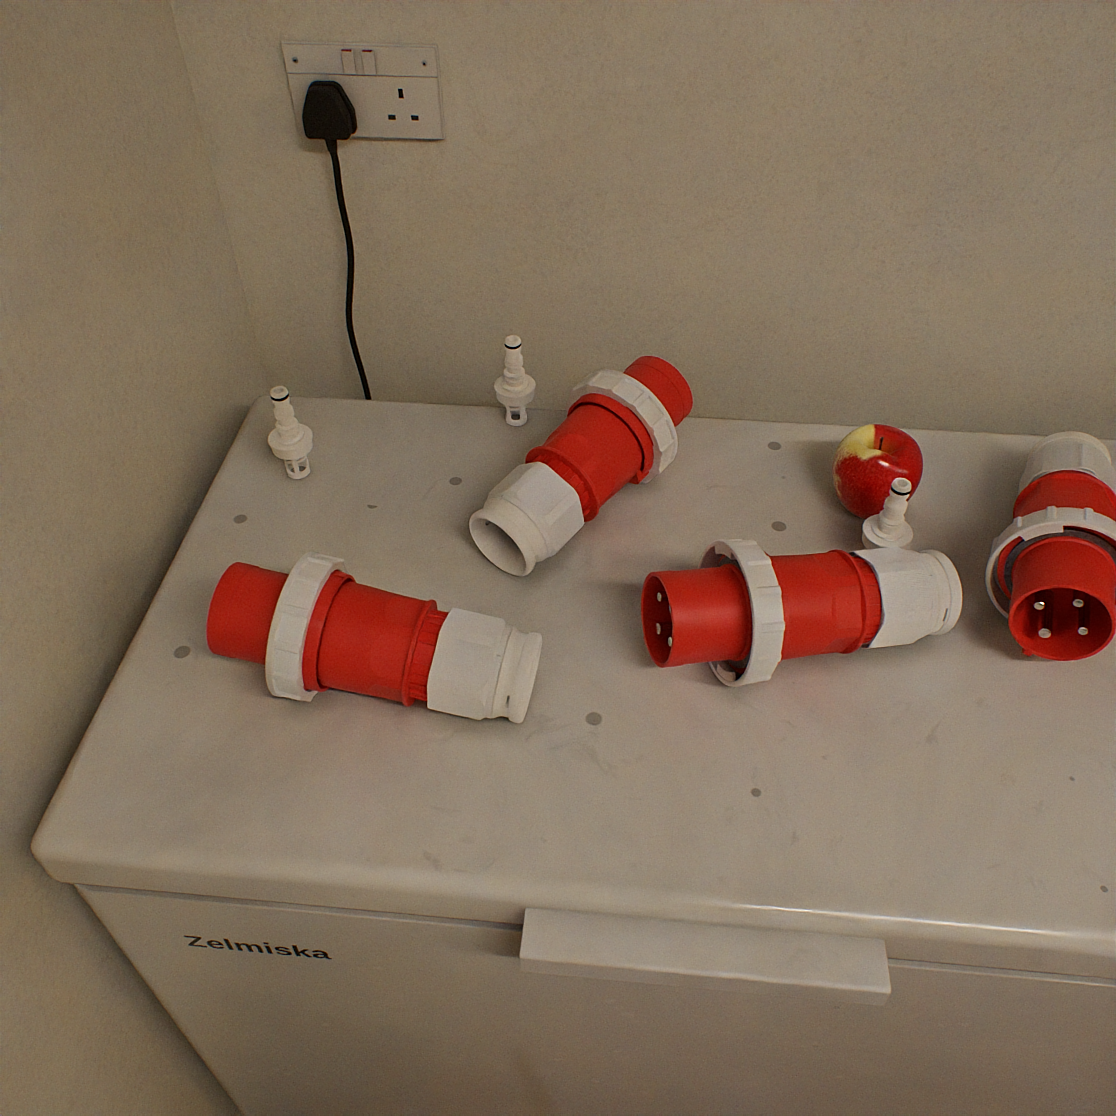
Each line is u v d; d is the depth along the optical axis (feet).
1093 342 3.499
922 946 2.211
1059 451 2.902
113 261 2.783
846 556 2.557
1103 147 3.036
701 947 2.202
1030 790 2.394
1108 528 2.489
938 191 3.180
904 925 2.181
